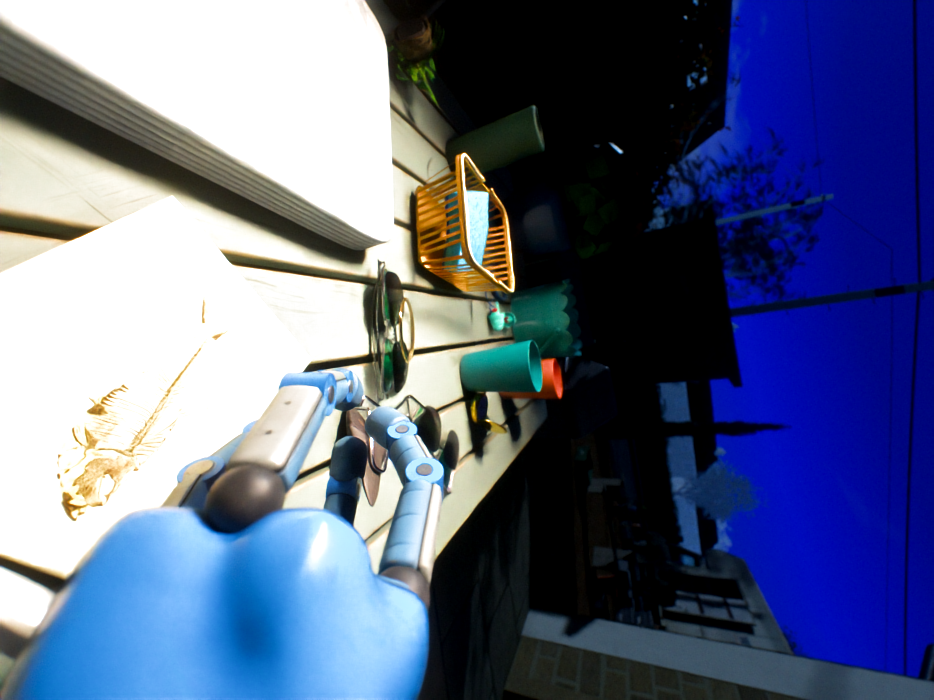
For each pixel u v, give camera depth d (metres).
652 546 5.454
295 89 0.255
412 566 0.119
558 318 0.740
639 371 4.257
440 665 1.590
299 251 0.283
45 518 0.137
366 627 0.084
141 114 0.172
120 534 0.084
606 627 2.454
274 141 0.232
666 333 5.191
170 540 0.084
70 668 0.065
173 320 0.185
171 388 0.181
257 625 0.073
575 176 0.689
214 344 0.203
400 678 0.087
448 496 0.438
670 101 3.285
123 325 0.167
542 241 0.743
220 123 0.200
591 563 5.477
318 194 0.261
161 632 0.071
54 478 0.140
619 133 3.570
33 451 0.137
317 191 0.261
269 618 0.074
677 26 2.328
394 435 0.184
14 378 0.135
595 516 6.566
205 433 0.192
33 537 0.134
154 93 0.172
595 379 1.886
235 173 0.219
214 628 0.073
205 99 0.194
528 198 0.723
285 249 0.271
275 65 0.242
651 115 3.372
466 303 0.576
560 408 1.921
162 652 0.069
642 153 4.068
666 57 2.425
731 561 11.046
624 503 11.461
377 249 0.377
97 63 0.153
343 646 0.078
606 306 4.385
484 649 1.981
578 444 5.958
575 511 4.906
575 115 3.240
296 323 0.270
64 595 0.074
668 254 4.088
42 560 0.135
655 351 4.178
